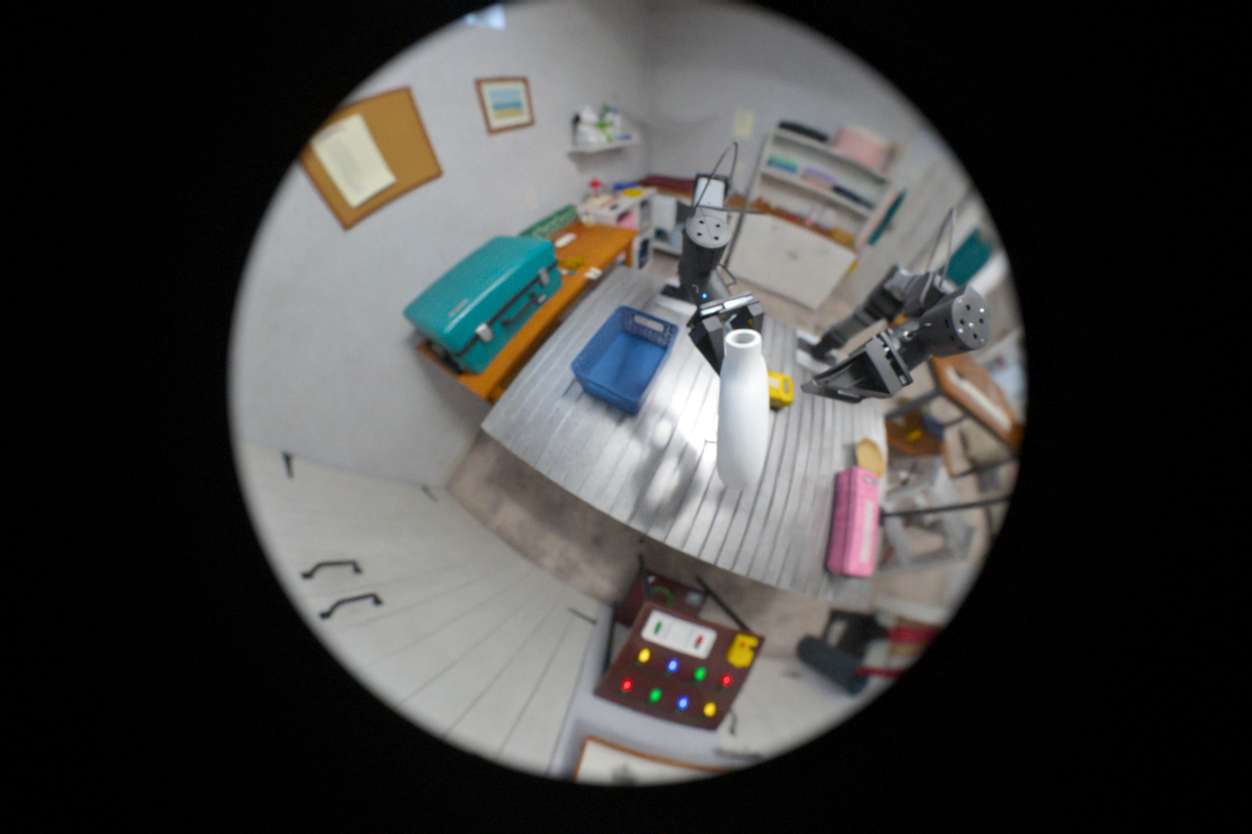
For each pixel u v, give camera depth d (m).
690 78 0.978
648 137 1.552
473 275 0.618
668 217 1.745
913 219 1.099
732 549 0.419
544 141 0.813
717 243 0.240
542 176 0.943
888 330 0.191
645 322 0.766
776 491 0.479
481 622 0.407
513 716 0.178
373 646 0.148
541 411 0.599
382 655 0.146
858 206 1.055
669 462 0.530
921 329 0.139
